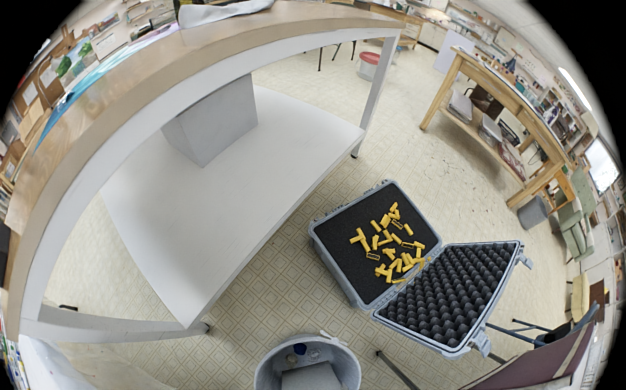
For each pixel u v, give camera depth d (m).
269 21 0.185
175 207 0.742
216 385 0.705
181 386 0.680
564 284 0.921
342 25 0.251
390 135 1.284
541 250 1.046
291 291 0.881
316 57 1.798
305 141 0.891
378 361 0.779
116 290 0.807
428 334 0.442
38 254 0.081
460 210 1.092
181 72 0.143
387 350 0.798
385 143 1.245
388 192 0.907
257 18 0.205
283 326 0.825
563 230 0.937
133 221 0.711
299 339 0.538
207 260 0.674
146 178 0.795
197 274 0.654
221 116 0.703
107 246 0.890
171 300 0.613
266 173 0.813
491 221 1.088
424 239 0.831
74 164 0.097
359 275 0.763
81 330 0.175
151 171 0.811
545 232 1.134
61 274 0.768
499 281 0.410
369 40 2.436
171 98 0.165
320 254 0.887
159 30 0.264
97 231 0.919
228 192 0.774
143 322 0.395
